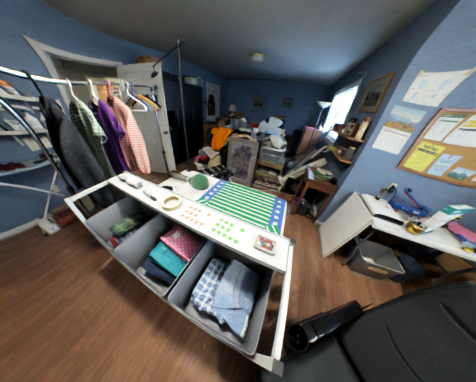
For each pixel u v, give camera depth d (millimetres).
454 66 707
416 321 453
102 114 740
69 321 752
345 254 1503
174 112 2609
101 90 3768
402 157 1082
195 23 1314
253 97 4640
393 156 1117
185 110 2842
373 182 1317
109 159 1049
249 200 1104
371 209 1107
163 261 649
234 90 4801
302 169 2429
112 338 734
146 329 822
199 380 644
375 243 1340
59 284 917
